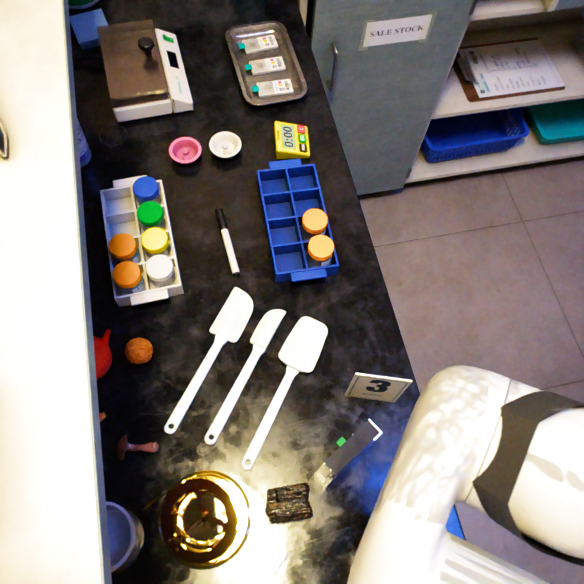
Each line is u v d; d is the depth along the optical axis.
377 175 1.913
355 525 0.816
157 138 1.091
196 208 1.029
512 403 0.300
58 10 0.610
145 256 0.977
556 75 1.856
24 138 0.536
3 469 0.410
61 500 0.403
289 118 1.130
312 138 1.112
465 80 1.824
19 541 0.391
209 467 0.839
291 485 0.806
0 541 0.390
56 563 0.386
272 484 0.834
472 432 0.297
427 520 0.290
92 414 0.431
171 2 1.252
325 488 0.836
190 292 0.958
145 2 1.247
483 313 1.923
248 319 0.937
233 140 1.082
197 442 0.853
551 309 1.944
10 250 0.485
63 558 0.388
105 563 0.394
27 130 0.540
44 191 0.512
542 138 2.090
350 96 1.541
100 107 1.115
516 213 2.105
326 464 0.774
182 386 0.888
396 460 0.315
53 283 0.474
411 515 0.292
